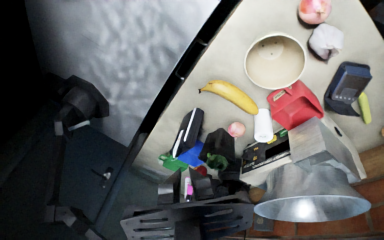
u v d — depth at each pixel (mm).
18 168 765
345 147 296
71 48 397
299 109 359
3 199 651
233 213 161
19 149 803
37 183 789
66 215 300
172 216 156
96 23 325
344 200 305
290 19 232
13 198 682
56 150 404
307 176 285
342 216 312
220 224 164
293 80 247
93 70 445
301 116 346
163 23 300
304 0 186
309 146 254
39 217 712
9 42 1245
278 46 270
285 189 287
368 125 331
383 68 227
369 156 380
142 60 381
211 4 254
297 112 363
